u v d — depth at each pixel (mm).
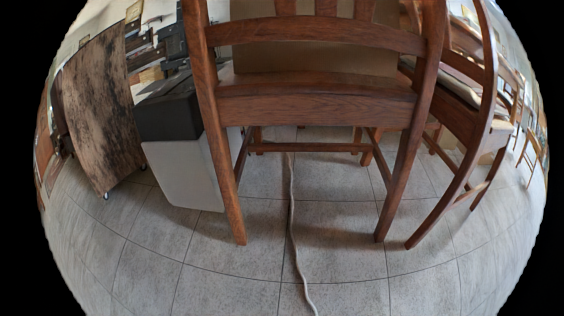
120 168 681
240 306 423
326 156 911
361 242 580
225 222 650
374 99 353
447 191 394
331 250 567
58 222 359
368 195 729
